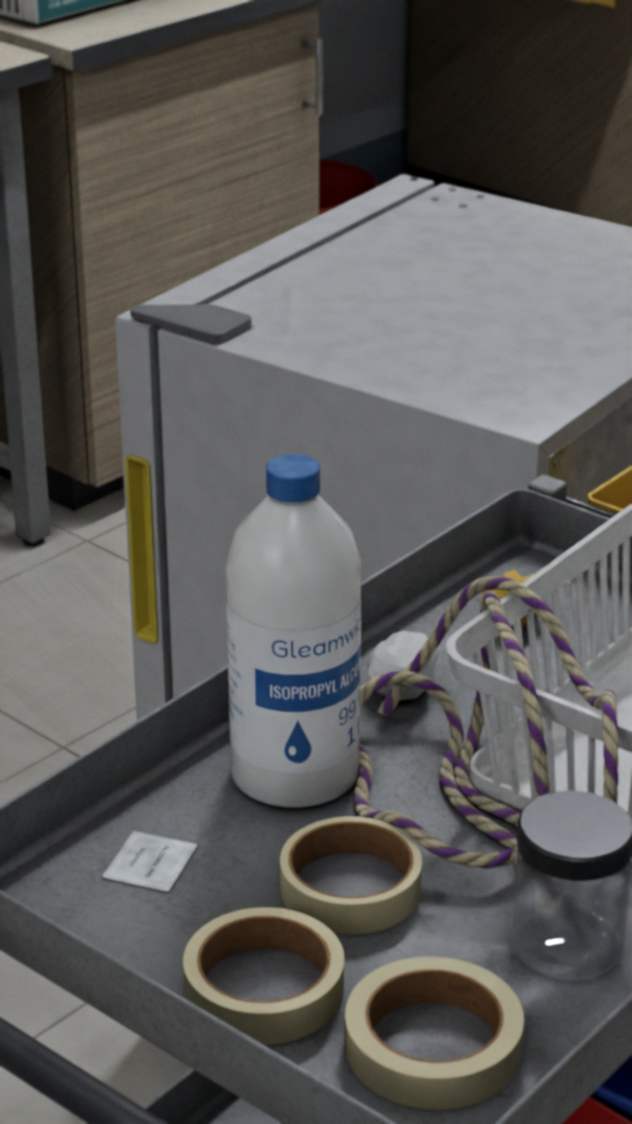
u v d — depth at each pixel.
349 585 1.324
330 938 1.244
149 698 2.143
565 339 1.902
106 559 3.288
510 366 1.851
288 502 1.307
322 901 1.275
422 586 1.625
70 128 3.059
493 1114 1.153
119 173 3.145
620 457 1.862
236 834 1.371
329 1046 1.199
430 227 2.146
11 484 3.506
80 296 3.189
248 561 1.314
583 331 1.917
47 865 1.343
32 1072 1.094
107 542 3.336
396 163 4.686
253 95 3.300
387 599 1.592
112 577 3.240
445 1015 1.221
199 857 1.350
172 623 2.075
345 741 1.379
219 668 2.062
